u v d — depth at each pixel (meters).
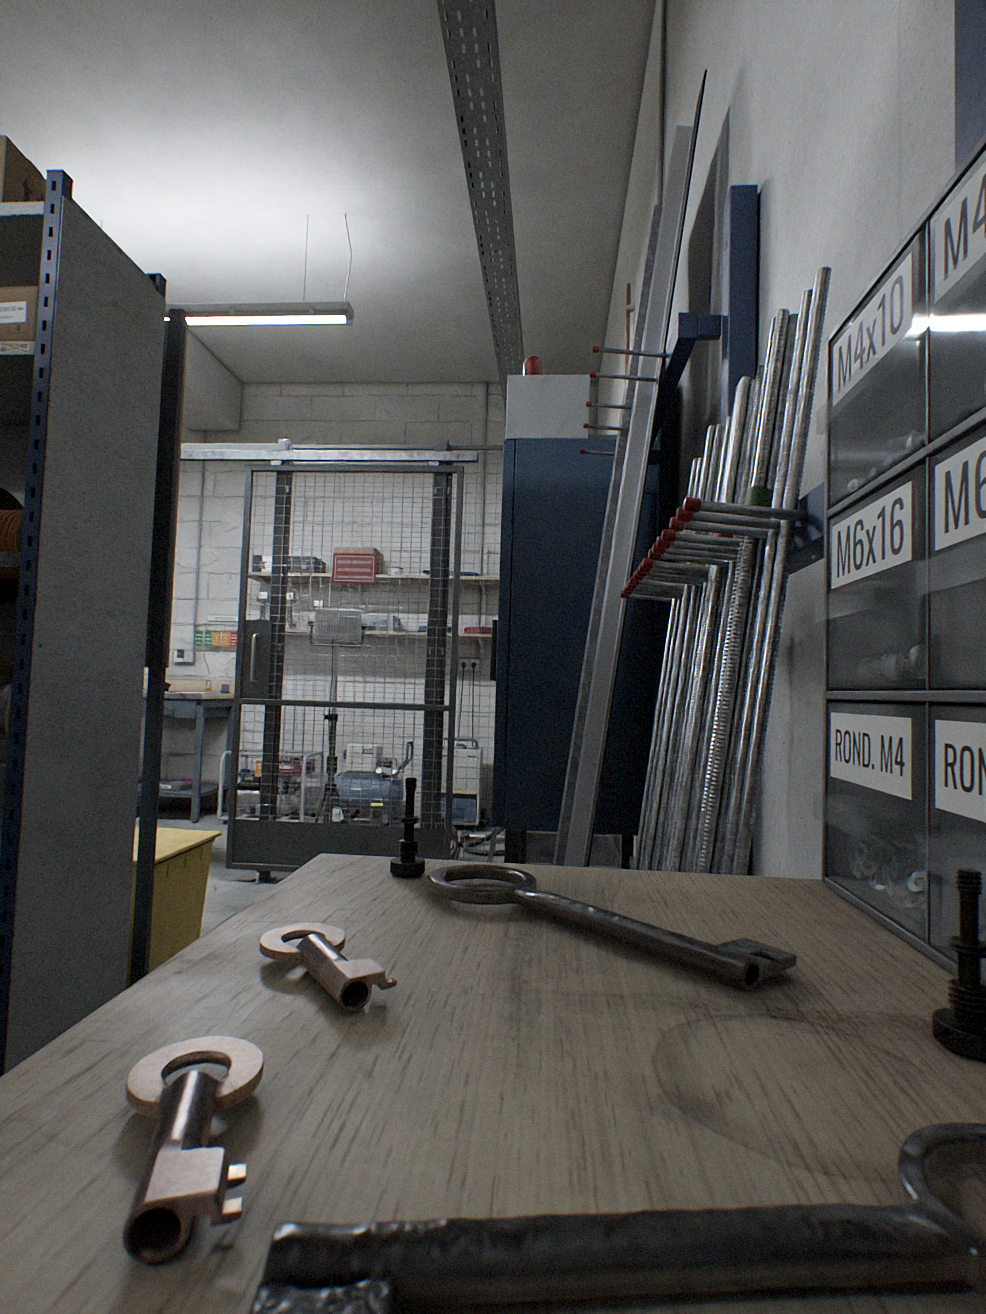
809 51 0.835
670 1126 0.144
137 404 1.736
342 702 3.403
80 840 1.569
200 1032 0.176
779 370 0.589
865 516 0.300
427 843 3.346
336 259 3.839
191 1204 0.107
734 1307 0.102
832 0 0.766
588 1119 0.145
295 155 3.093
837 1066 0.169
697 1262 0.101
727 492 0.714
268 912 0.270
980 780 0.215
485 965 0.225
